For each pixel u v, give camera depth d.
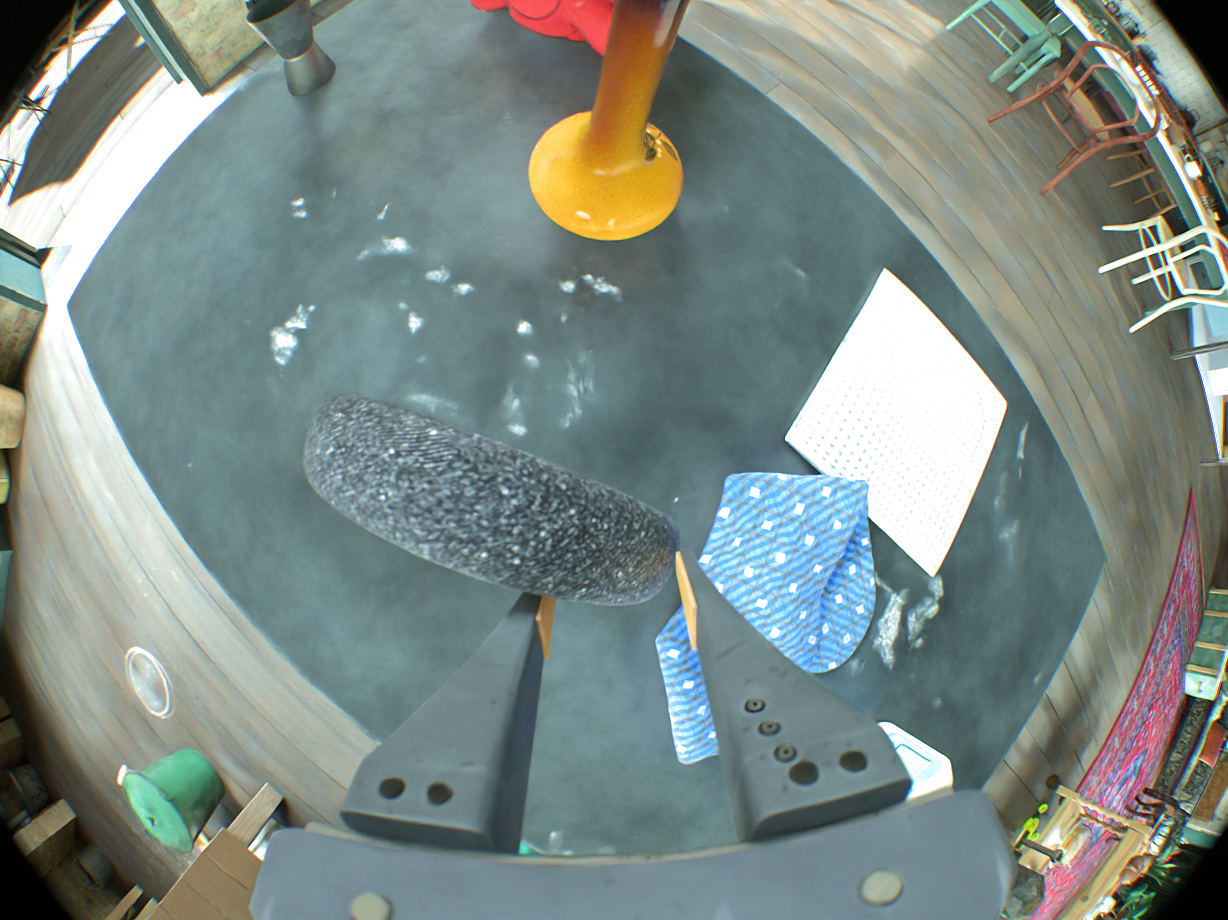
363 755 0.948
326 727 0.939
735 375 0.280
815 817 0.058
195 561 0.906
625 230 0.242
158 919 0.250
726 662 0.094
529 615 0.118
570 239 0.270
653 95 0.174
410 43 0.259
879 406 0.287
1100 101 1.770
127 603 0.856
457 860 0.050
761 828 0.058
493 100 0.267
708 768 0.270
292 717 0.926
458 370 0.259
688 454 0.274
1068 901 1.452
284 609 0.239
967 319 0.311
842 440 0.281
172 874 0.766
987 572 0.305
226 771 0.877
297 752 0.921
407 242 0.257
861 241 0.298
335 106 0.251
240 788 0.880
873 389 0.287
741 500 0.262
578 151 0.218
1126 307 1.451
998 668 0.306
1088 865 1.458
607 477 0.268
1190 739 1.357
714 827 0.269
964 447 0.298
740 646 0.098
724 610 0.113
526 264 0.266
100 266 0.217
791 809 0.057
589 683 0.262
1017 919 0.635
